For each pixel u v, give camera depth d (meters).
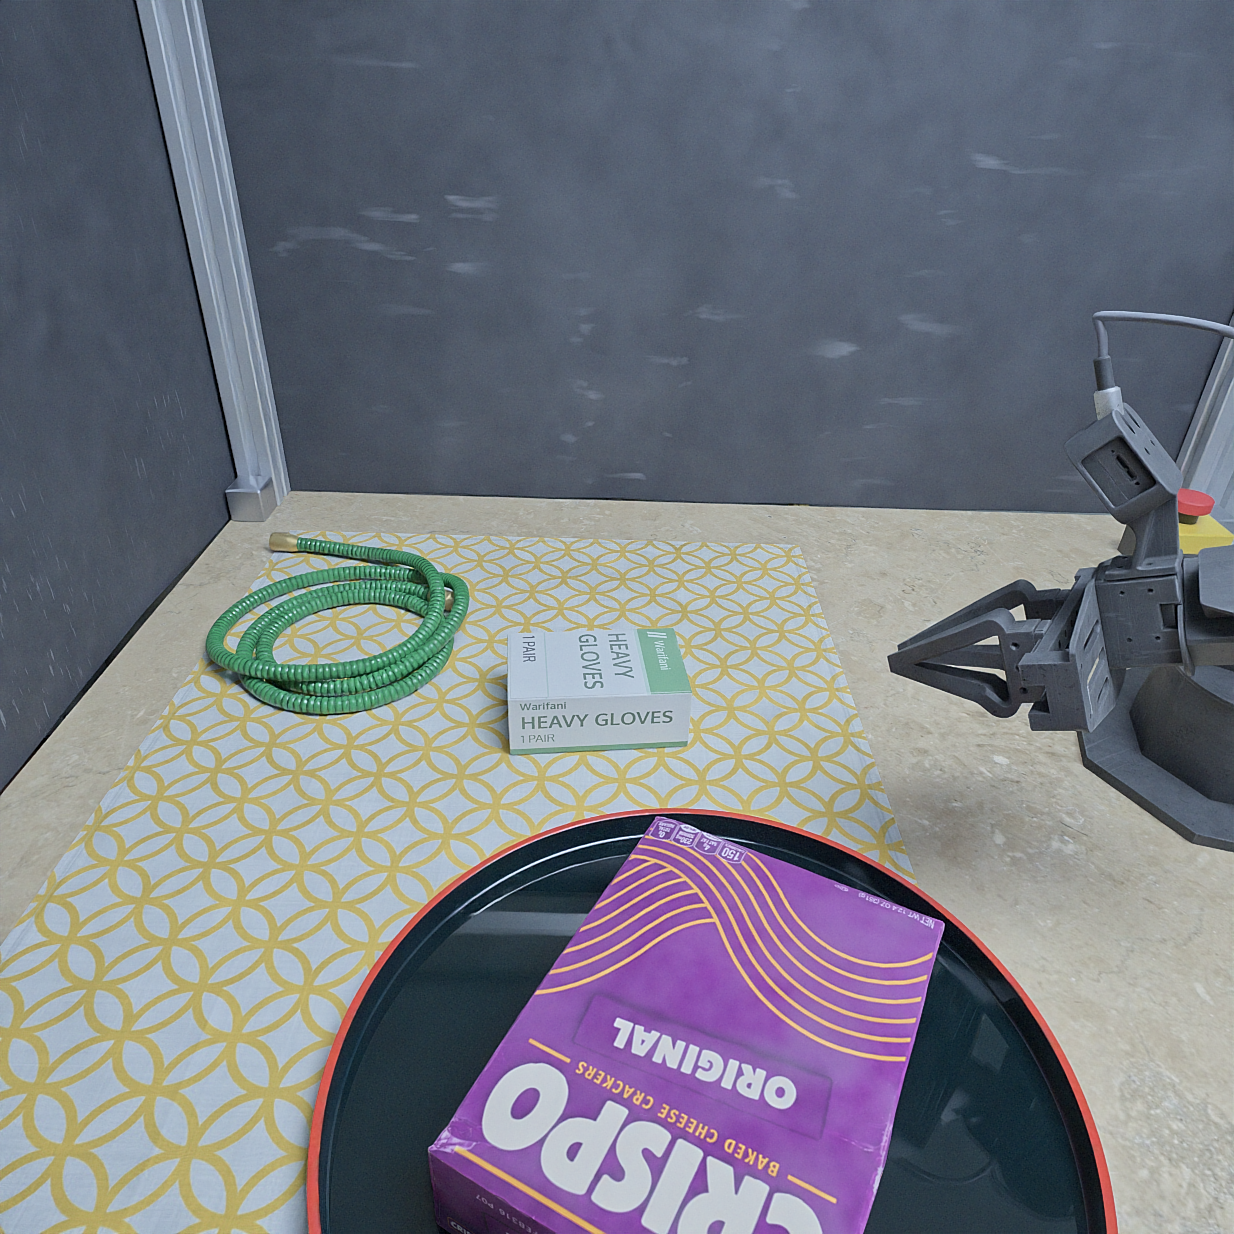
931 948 0.433
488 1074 0.378
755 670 0.746
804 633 0.796
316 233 0.870
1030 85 0.803
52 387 0.654
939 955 0.509
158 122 0.786
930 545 0.950
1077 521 1.012
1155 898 0.556
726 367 0.939
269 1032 0.462
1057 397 0.959
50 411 0.651
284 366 0.942
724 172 0.842
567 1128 0.357
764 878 0.460
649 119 0.822
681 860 0.472
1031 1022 0.461
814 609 0.831
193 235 0.832
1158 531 0.423
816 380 0.951
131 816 0.586
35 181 0.628
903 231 0.870
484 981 0.486
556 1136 0.353
